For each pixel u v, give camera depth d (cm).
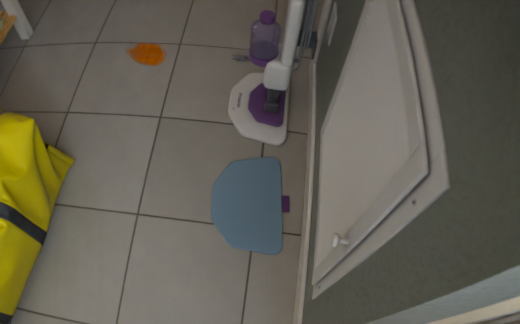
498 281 23.7
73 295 110.4
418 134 35.6
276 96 118.9
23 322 108.0
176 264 112.6
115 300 109.8
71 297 110.2
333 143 80.0
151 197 118.6
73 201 118.9
